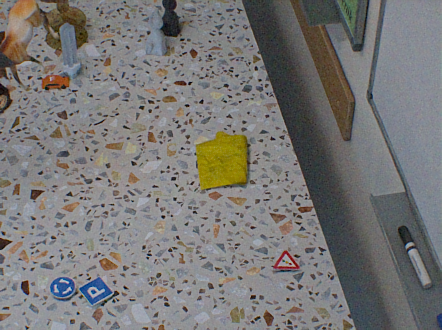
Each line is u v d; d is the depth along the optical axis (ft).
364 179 7.189
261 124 7.251
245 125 7.243
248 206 6.740
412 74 5.725
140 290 6.278
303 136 8.945
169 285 6.305
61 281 6.273
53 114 7.304
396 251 5.794
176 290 6.280
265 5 9.806
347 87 7.229
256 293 6.270
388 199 6.057
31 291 6.261
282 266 6.367
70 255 6.453
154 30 7.584
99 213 6.689
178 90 7.480
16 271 6.363
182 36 7.888
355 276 7.786
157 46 7.676
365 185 7.184
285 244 6.529
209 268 6.396
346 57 7.225
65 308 6.180
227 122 7.262
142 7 8.126
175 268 6.394
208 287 6.298
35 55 7.732
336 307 6.202
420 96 5.642
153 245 6.515
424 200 5.809
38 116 7.289
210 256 6.460
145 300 6.227
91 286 6.250
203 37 7.882
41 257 6.440
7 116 7.288
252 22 10.592
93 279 6.286
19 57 6.214
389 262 6.837
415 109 5.757
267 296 6.255
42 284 6.298
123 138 7.148
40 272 6.360
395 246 5.818
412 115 5.823
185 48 7.794
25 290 6.265
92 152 7.056
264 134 7.185
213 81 7.547
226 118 7.289
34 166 6.963
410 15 5.616
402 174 6.118
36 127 7.215
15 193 6.798
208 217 6.674
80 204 6.739
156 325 6.105
